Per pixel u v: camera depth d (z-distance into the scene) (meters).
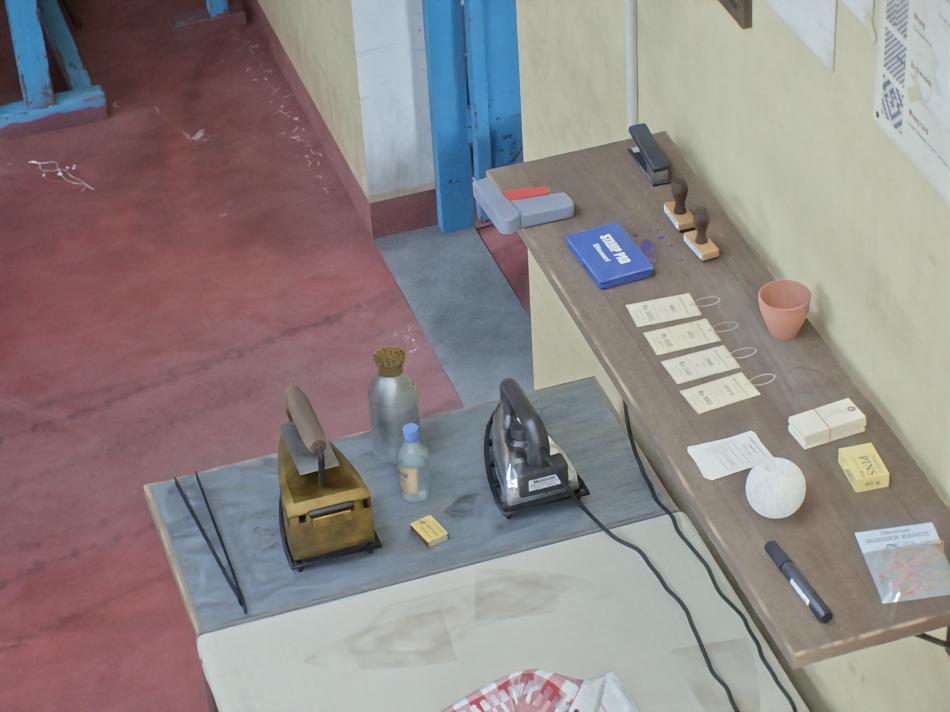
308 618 3.745
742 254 3.381
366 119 5.691
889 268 3.003
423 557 3.854
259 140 6.246
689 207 3.475
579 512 3.918
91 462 5.293
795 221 3.261
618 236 3.401
